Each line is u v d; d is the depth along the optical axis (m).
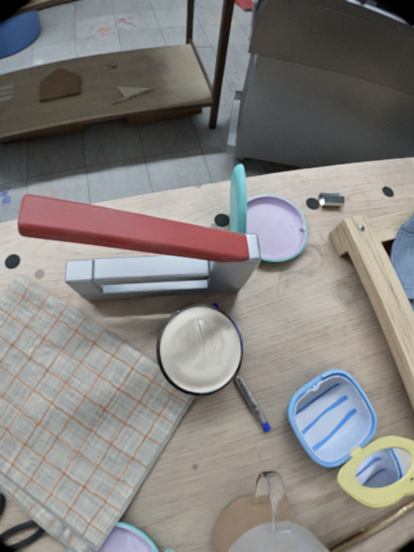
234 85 1.682
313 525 0.243
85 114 1.267
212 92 1.346
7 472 0.233
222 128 1.555
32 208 0.153
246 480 0.253
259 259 0.221
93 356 0.274
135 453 0.251
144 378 0.270
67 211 0.162
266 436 0.267
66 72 1.338
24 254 0.305
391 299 0.284
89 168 1.403
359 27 0.743
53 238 0.161
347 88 0.955
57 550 0.218
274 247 0.328
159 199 0.340
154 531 0.233
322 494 0.253
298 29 0.793
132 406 0.262
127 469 0.246
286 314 0.307
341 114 1.064
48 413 0.253
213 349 0.245
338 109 1.045
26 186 1.345
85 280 0.240
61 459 0.242
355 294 0.321
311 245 0.337
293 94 1.019
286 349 0.295
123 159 1.436
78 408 0.258
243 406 0.274
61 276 0.301
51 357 0.270
